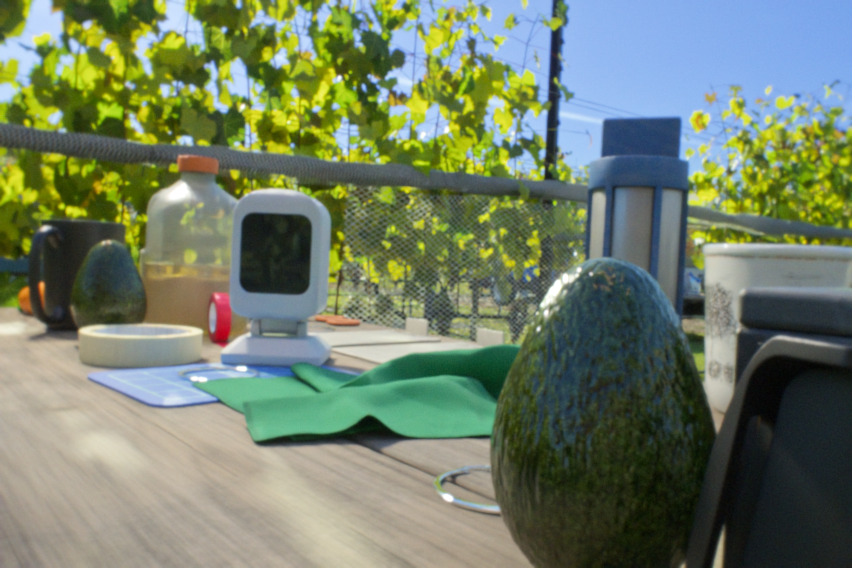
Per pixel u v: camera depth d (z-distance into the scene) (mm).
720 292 484
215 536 246
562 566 198
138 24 1646
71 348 662
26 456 327
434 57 2096
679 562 200
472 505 283
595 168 350
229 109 1730
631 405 190
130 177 1613
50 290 783
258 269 606
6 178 4083
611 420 189
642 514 187
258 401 416
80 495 280
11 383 490
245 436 380
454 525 267
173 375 536
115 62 1624
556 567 200
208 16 1734
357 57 2083
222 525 256
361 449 365
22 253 1713
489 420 436
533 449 197
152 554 230
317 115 2027
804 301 201
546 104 2444
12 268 2991
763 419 172
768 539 164
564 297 210
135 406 438
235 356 595
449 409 437
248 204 604
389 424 403
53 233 759
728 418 169
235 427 398
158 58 1691
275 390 490
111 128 1649
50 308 785
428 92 2174
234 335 817
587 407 192
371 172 1865
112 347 574
